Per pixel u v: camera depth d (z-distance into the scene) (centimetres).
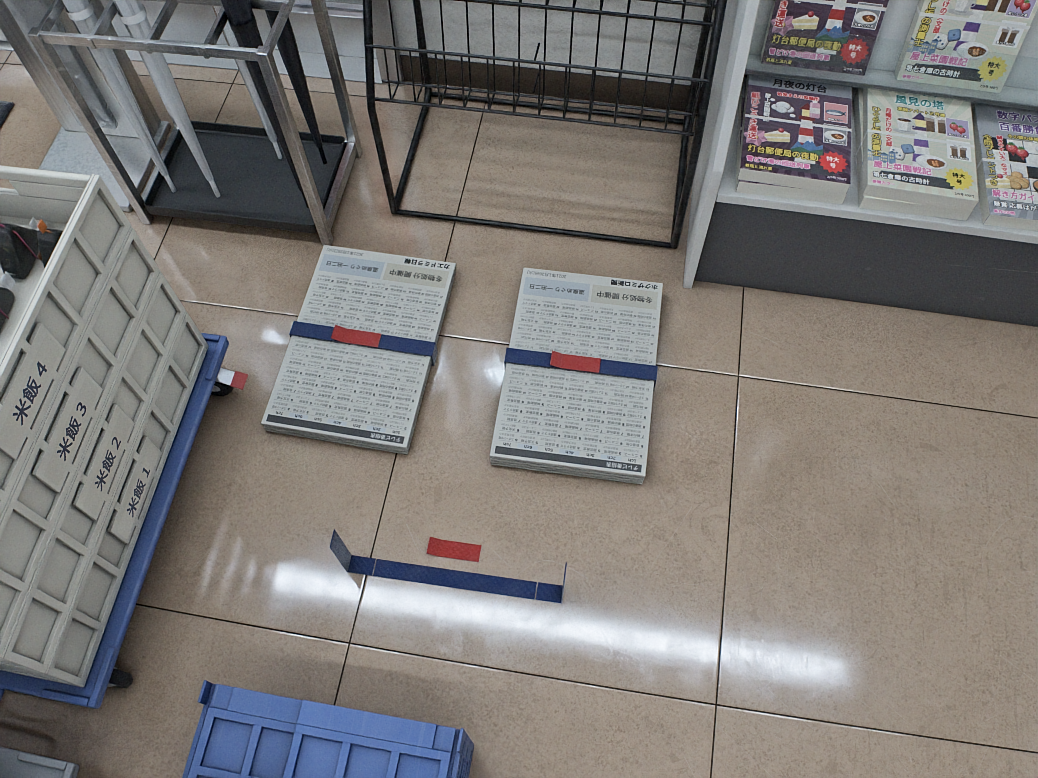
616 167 188.4
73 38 139.6
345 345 165.4
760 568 147.8
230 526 152.9
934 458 156.3
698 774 133.2
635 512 152.8
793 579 146.8
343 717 117.6
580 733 136.3
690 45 179.7
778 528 150.9
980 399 161.5
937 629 142.4
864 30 145.6
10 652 109.7
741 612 144.5
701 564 148.3
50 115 199.4
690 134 152.6
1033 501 152.1
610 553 149.5
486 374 165.8
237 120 197.1
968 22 141.4
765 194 148.5
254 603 146.6
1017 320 167.8
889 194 143.6
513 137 192.9
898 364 165.2
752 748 134.7
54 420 114.2
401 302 169.6
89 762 135.2
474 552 149.9
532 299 168.4
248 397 164.5
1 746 136.4
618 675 140.3
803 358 166.2
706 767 133.6
